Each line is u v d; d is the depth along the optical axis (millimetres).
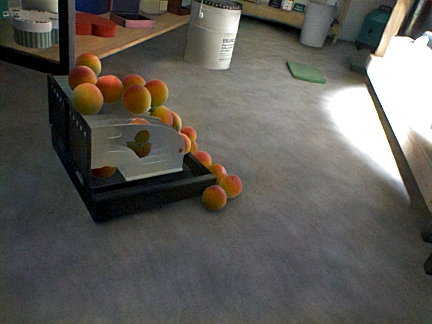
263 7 4097
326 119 2030
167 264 917
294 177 1413
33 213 975
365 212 1300
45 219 965
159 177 1070
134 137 961
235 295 876
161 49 2577
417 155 1374
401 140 1587
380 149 1818
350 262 1058
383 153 1782
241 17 4511
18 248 868
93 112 910
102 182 983
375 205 1355
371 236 1186
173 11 2619
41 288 790
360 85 2819
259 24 4329
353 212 1285
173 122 1177
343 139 1833
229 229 1077
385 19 3933
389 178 1566
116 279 848
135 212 1041
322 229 1166
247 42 3340
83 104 885
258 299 880
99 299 795
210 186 1118
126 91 968
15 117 1383
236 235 1060
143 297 821
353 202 1342
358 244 1137
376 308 929
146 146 1037
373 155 1738
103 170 957
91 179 984
